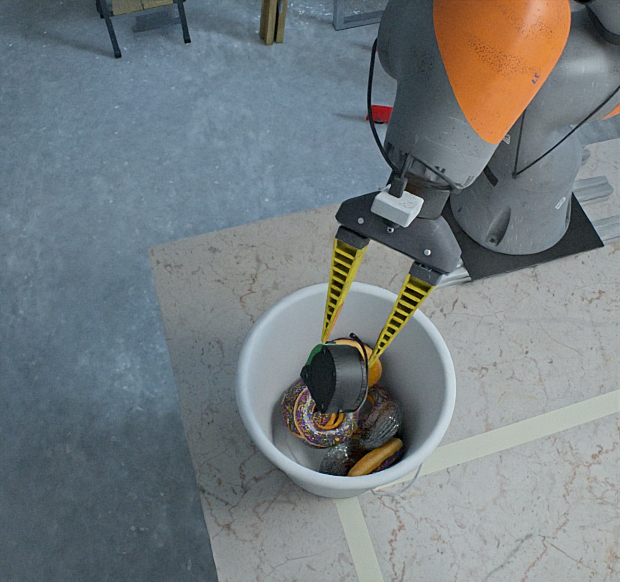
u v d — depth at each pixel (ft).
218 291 4.124
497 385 3.828
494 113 1.833
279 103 8.953
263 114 8.852
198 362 3.890
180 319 4.027
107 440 6.662
